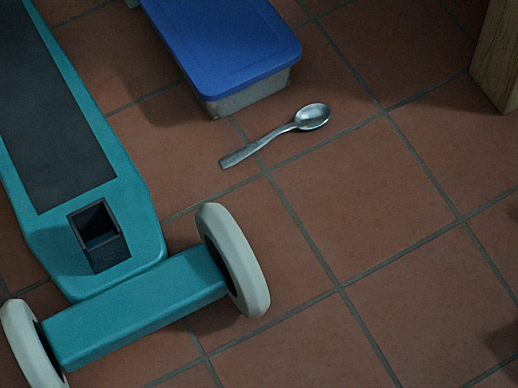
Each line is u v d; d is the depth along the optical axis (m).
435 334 0.790
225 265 0.771
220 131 0.927
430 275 0.817
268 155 0.905
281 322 0.822
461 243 0.826
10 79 0.907
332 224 0.858
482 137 0.873
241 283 0.741
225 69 0.880
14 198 0.843
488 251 0.817
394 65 0.930
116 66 0.987
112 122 0.954
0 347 0.856
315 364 0.798
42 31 0.932
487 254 0.816
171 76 0.969
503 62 0.826
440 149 0.875
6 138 0.874
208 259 0.779
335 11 0.975
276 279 0.842
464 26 0.939
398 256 0.831
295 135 0.910
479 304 0.795
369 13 0.967
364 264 0.834
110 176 0.835
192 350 0.824
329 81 0.934
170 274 0.778
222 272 0.810
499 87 0.858
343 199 0.868
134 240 0.803
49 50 0.918
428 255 0.826
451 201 0.847
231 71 0.878
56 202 0.832
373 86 0.922
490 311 0.789
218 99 0.875
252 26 0.899
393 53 0.937
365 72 0.932
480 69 0.880
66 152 0.855
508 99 0.851
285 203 0.877
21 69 0.911
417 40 0.940
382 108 0.908
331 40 0.958
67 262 0.803
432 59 0.926
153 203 0.901
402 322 0.801
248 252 0.739
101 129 0.863
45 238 0.818
